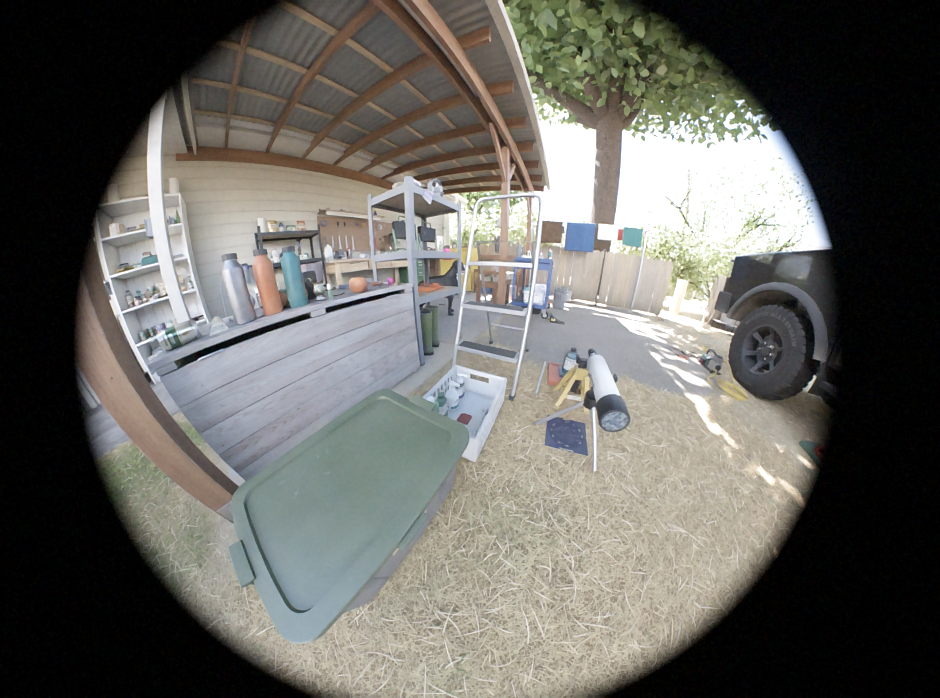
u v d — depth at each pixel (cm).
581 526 37.6
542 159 204.9
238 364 37.1
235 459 34.5
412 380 115.3
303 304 58.5
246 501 20.2
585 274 343.7
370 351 85.8
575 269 351.1
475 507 48.2
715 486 29.1
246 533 14.7
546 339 175.7
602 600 17.6
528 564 31.0
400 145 207.7
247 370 39.8
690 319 281.1
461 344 108.8
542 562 30.8
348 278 324.1
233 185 115.6
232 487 29.3
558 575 26.7
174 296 52.2
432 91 104.3
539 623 16.5
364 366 84.0
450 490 53.2
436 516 45.4
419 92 103.4
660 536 25.9
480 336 185.7
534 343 166.4
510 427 79.9
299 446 36.2
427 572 30.2
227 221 127.2
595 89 145.0
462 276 439.9
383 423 48.0
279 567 12.7
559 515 42.4
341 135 159.2
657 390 90.5
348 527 22.7
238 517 16.4
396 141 196.7
